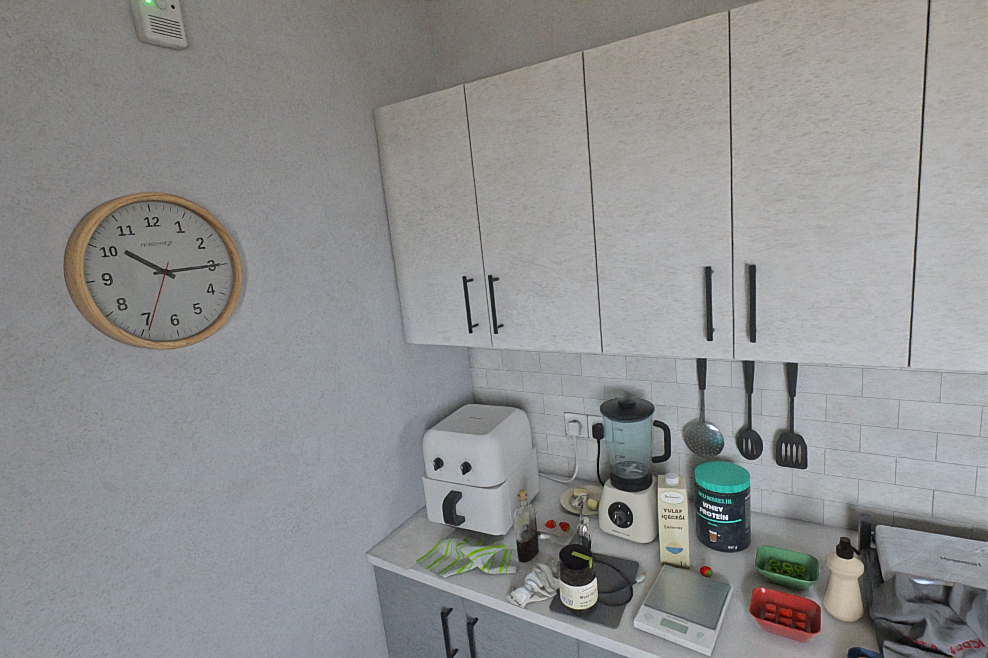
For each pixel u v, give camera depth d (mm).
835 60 923
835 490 1375
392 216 1539
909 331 955
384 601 1532
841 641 1045
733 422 1474
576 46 1476
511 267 1365
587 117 1183
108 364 950
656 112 1096
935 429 1233
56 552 890
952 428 1215
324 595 1378
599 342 1282
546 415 1799
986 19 815
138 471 995
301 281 1301
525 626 1256
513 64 1586
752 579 1238
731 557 1320
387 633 1560
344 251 1416
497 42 1597
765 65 979
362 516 1489
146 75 995
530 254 1327
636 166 1142
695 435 1491
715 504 1323
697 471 1384
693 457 1558
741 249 1070
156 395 1020
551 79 1198
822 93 943
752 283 1035
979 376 1169
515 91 1250
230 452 1151
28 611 859
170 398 1042
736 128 1026
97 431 937
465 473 1448
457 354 1868
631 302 1217
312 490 1340
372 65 1493
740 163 1036
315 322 1339
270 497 1237
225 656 1149
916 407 1242
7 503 835
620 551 1388
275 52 1228
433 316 1542
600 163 1182
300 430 1306
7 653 838
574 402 1729
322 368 1360
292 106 1270
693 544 1385
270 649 1244
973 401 1184
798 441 1350
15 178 836
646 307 1201
